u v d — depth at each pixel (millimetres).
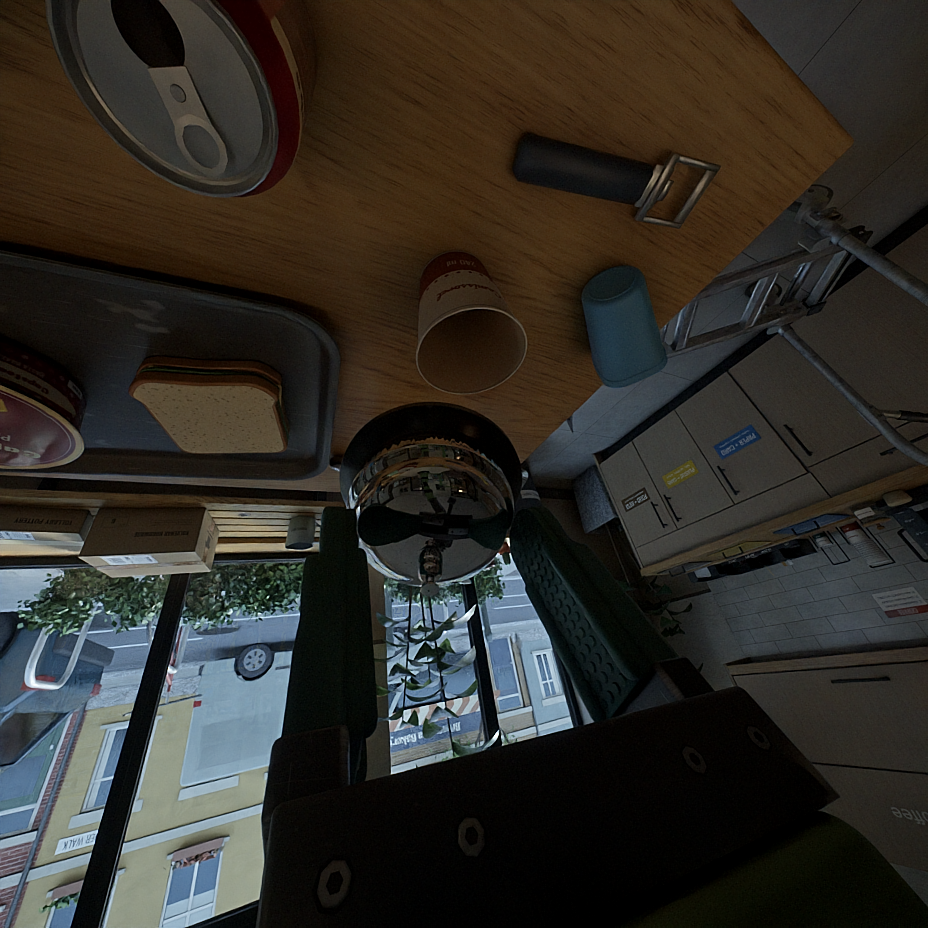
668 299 350
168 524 1444
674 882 50
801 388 1574
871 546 1599
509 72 199
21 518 1289
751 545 1805
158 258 249
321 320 310
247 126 116
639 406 2198
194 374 308
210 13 97
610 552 2911
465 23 181
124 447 402
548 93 209
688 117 229
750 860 53
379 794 50
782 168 264
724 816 57
